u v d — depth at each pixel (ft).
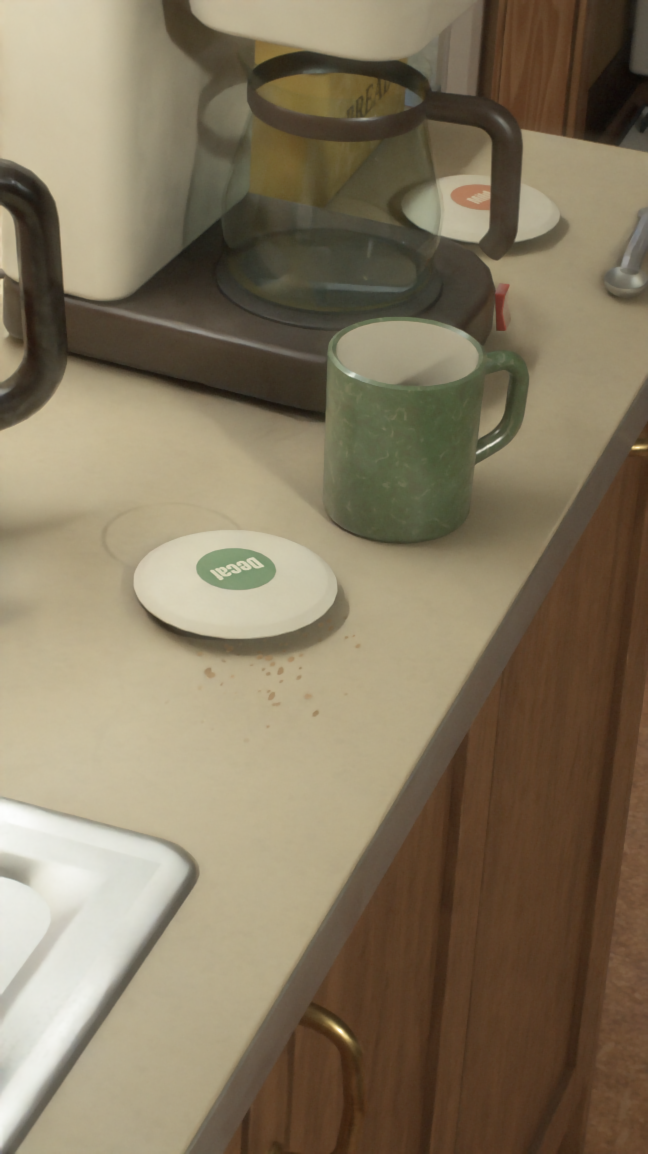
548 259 5.865
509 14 13.202
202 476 5.026
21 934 3.939
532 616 4.891
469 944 5.650
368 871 4.163
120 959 3.863
